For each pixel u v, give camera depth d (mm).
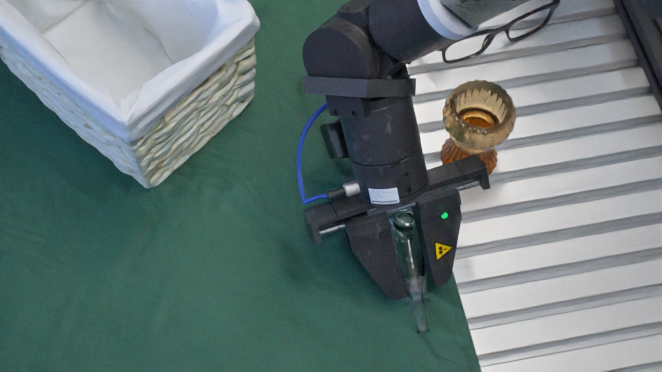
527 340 859
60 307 880
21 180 943
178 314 875
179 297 883
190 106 884
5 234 916
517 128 964
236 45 861
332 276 890
